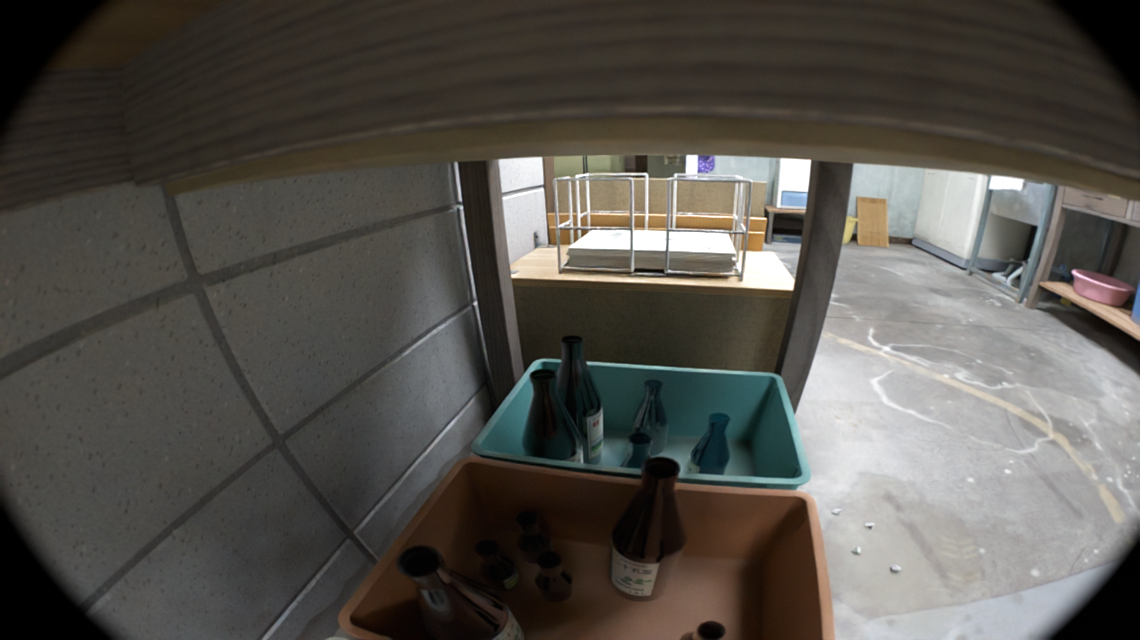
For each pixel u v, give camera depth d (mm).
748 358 727
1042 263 1415
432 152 150
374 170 446
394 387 528
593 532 478
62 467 154
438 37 109
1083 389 859
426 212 567
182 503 240
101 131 140
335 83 123
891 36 81
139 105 143
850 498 665
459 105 120
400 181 495
